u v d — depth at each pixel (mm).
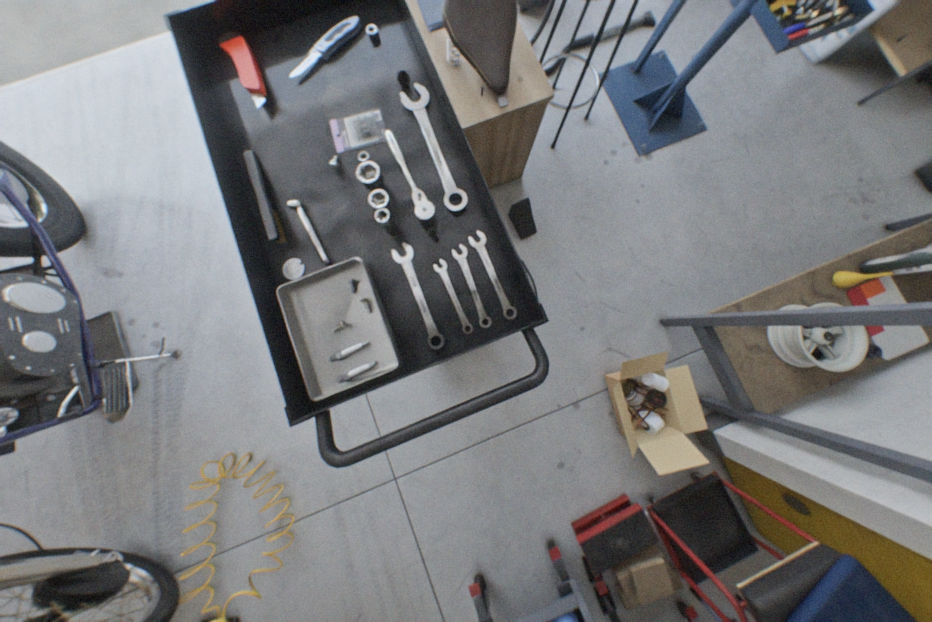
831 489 688
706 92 1295
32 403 870
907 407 799
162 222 1215
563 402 1120
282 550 1052
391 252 385
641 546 964
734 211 1222
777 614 638
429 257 384
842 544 754
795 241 1205
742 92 1295
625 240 1205
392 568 1045
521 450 1097
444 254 384
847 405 890
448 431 1106
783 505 888
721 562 973
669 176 1243
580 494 1077
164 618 840
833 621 612
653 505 1004
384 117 410
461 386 1128
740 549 985
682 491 1006
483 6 680
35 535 1058
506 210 1222
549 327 1158
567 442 1101
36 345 842
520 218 1152
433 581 1039
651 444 989
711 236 1208
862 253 993
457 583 1038
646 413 1071
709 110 1284
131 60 1315
